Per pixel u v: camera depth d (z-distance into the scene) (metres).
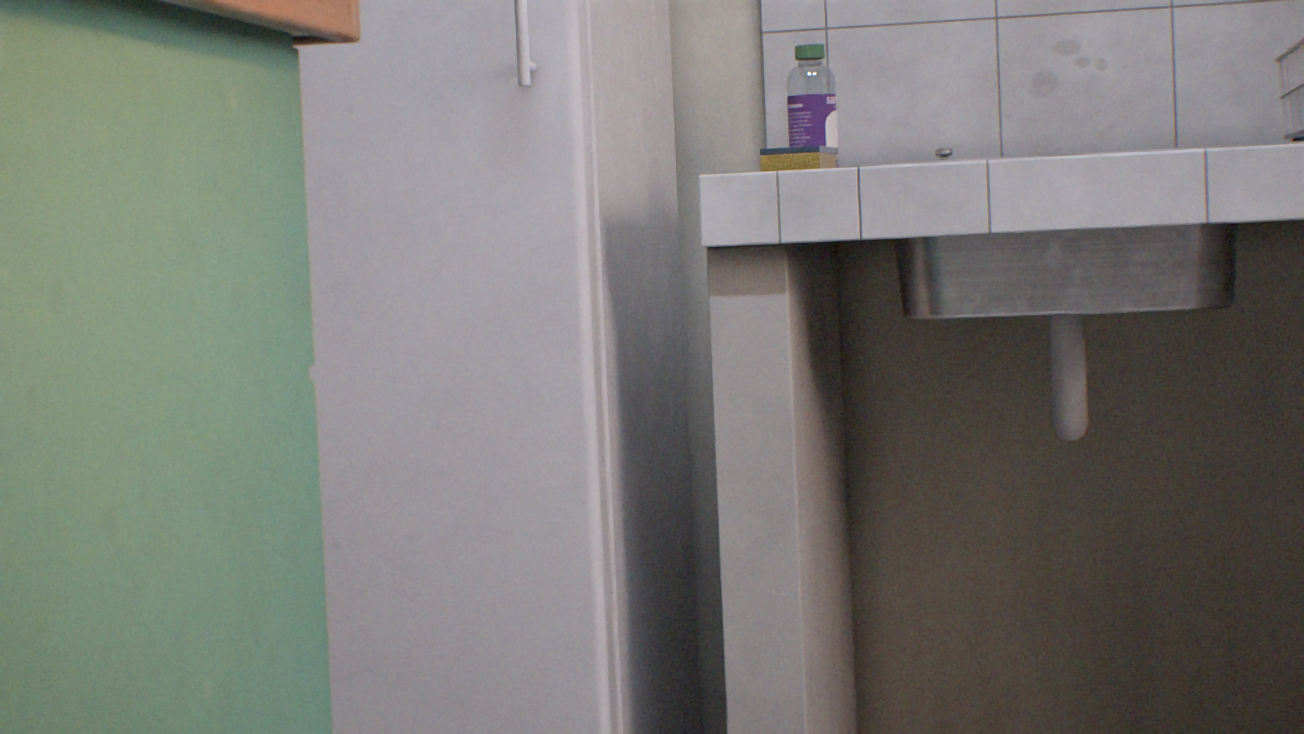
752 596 2.315
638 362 2.506
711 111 2.833
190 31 1.038
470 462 2.288
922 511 2.814
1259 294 2.731
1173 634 2.768
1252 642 2.753
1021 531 2.794
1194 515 2.757
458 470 2.291
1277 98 2.705
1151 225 2.199
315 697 1.173
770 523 2.308
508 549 2.286
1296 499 2.736
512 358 2.275
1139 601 2.773
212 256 1.054
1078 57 2.742
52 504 0.879
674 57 2.838
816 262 2.563
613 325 2.375
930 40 2.771
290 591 1.142
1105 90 2.738
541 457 2.275
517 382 2.275
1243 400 2.740
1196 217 2.191
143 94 0.982
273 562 1.119
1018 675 2.803
